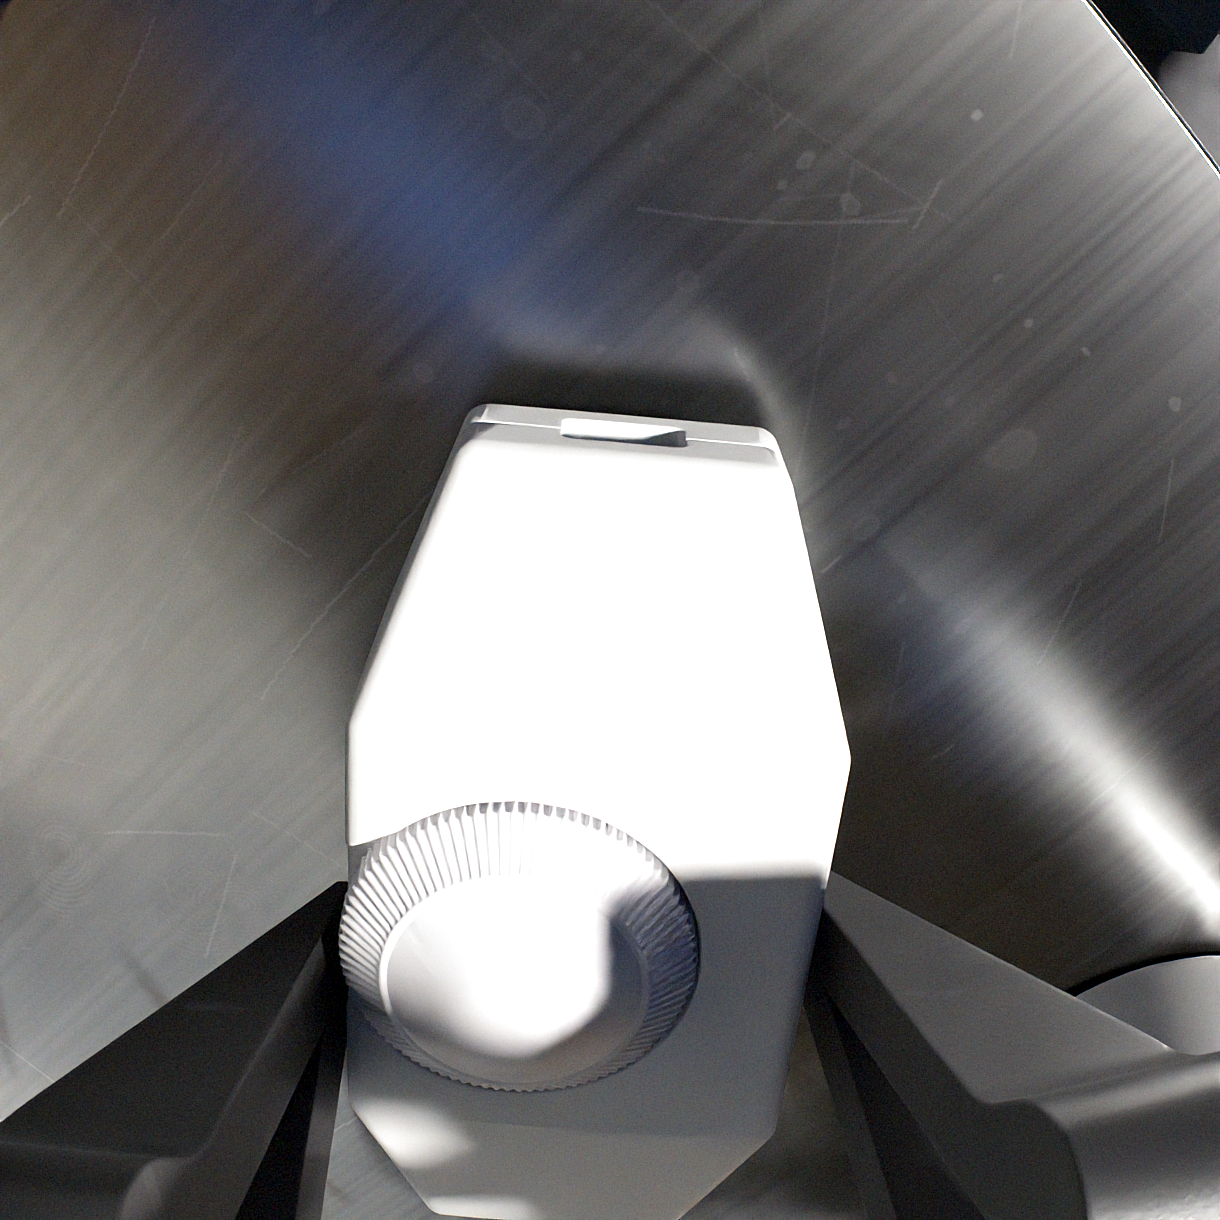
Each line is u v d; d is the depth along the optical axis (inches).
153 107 5.44
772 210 5.62
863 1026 5.16
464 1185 6.16
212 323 5.79
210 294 5.74
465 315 5.78
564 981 4.99
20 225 5.61
